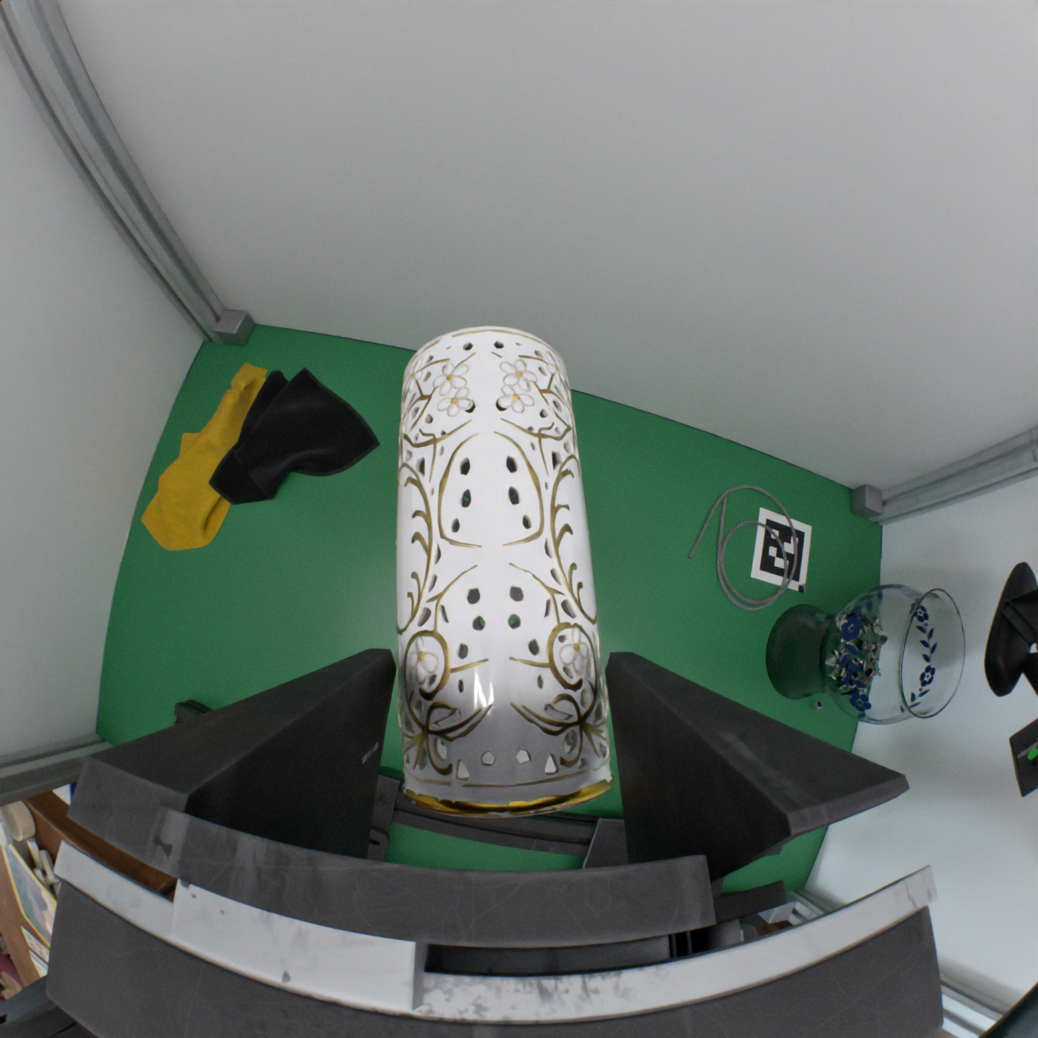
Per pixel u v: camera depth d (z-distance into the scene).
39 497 0.301
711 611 0.536
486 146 0.253
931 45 0.063
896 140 0.139
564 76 0.186
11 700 0.254
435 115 0.229
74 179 0.195
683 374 0.476
